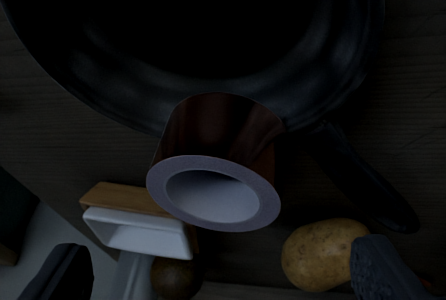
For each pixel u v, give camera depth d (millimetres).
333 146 263
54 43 248
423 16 214
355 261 149
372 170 277
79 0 242
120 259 696
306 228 418
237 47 256
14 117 378
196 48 262
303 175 369
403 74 251
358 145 318
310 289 407
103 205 417
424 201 368
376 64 249
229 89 283
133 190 434
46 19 238
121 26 258
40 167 456
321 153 270
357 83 215
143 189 436
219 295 684
